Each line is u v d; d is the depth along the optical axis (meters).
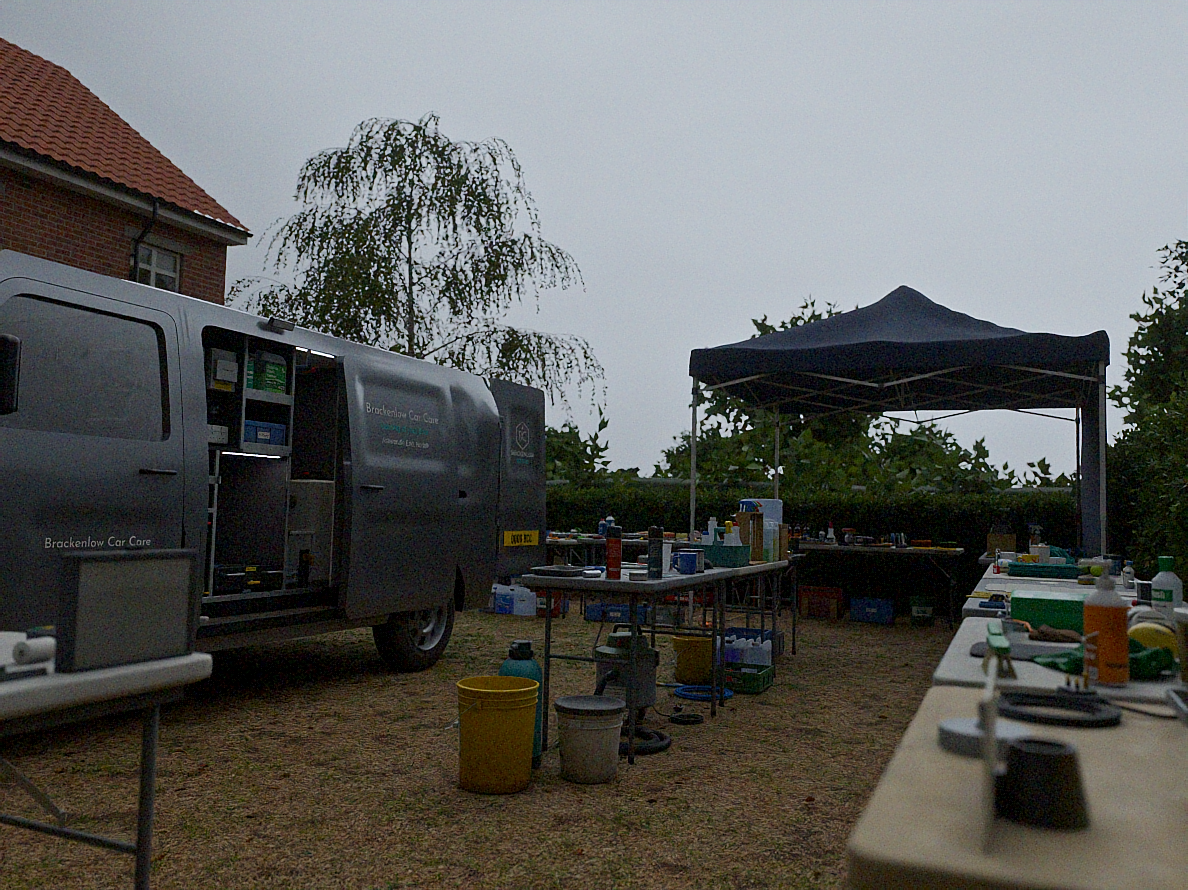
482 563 6.541
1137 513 6.291
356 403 5.284
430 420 5.964
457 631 7.868
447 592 6.037
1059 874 0.771
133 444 3.987
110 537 3.877
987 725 0.818
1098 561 1.698
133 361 4.297
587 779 3.589
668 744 4.146
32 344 4.785
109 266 12.591
